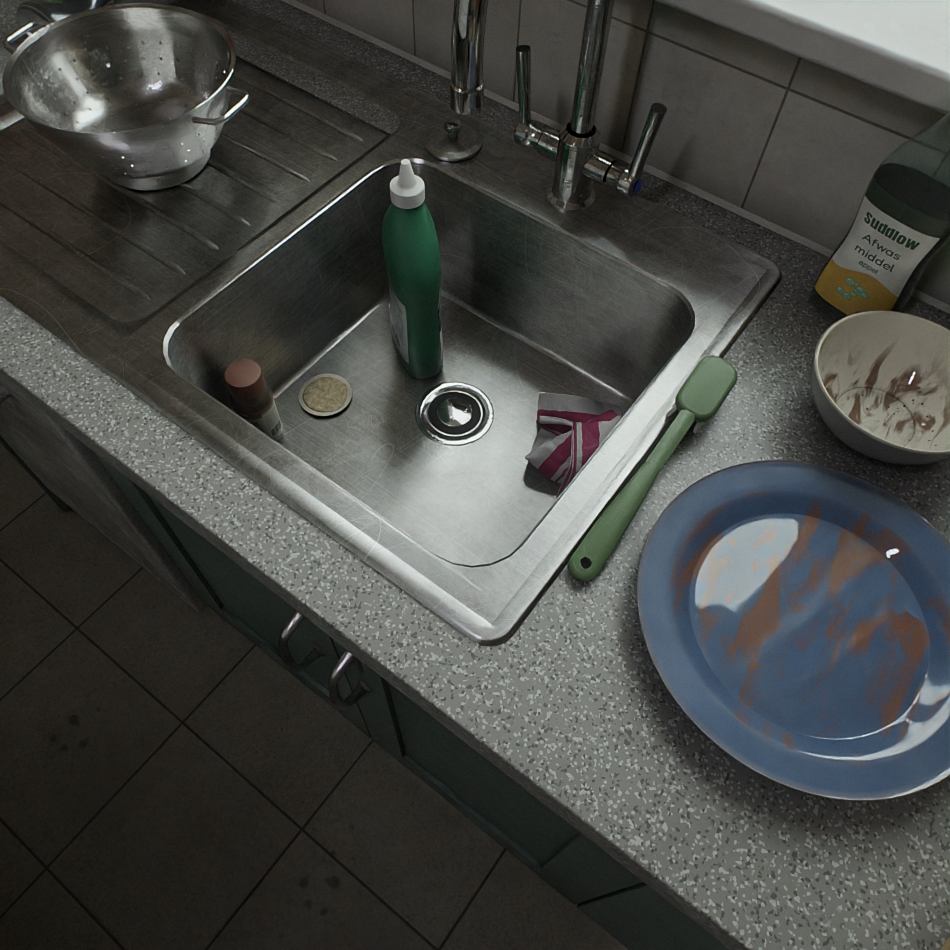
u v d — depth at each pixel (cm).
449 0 87.2
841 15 63.1
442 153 85.8
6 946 123.8
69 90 83.2
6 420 116.5
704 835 51.2
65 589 155.5
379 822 134.5
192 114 74.3
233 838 132.7
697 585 59.5
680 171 84.2
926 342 67.6
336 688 82.6
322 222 82.6
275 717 143.4
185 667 147.8
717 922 48.6
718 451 67.1
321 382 90.5
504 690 55.8
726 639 57.3
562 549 61.4
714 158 80.7
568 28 80.6
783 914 48.9
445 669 56.5
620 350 86.9
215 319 76.8
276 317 84.1
